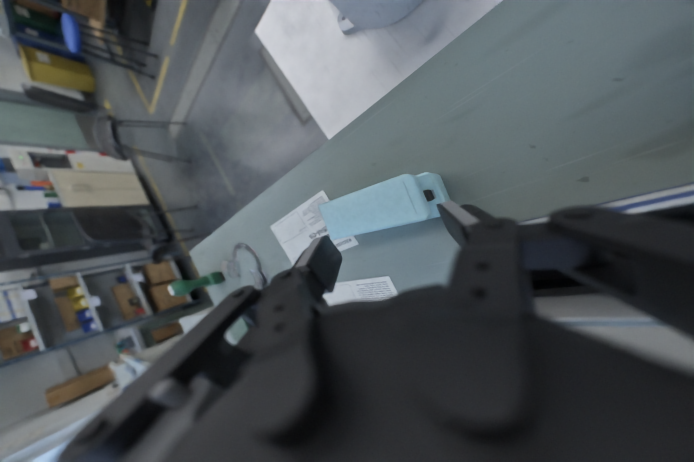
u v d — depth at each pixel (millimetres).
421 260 176
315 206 227
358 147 185
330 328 54
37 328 1981
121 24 2328
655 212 90
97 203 2621
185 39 1723
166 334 2695
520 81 120
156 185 2851
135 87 2503
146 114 2502
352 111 366
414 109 154
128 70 2502
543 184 125
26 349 2035
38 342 1951
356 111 362
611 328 85
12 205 2521
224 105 1634
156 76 2147
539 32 112
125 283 2824
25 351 1929
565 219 61
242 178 1718
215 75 1612
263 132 1459
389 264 194
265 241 295
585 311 96
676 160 98
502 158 132
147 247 1930
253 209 293
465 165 144
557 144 118
